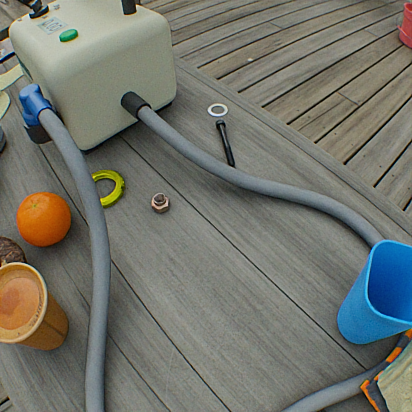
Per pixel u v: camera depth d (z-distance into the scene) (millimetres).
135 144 449
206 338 295
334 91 1503
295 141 437
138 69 392
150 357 286
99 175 410
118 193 391
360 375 248
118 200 395
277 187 371
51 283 333
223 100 495
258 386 265
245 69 1618
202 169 416
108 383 271
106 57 352
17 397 257
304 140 438
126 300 321
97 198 303
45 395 261
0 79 597
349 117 1377
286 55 1695
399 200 1106
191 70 549
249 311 308
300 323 297
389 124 1348
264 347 286
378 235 327
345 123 1354
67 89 345
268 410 251
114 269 342
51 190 410
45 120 306
